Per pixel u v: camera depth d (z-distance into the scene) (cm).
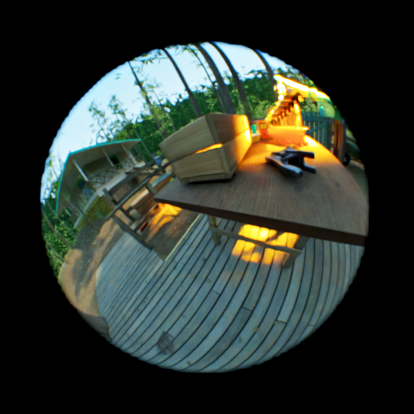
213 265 81.7
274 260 62.9
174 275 85.4
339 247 34.1
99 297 73.6
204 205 22.9
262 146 42.3
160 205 169.4
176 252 106.3
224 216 21.1
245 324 37.7
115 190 180.3
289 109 21.7
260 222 15.9
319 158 18.1
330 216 8.3
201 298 62.0
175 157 27.7
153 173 253.4
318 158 18.3
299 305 29.5
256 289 53.4
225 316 46.0
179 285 75.6
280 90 26.9
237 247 85.6
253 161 31.3
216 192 25.0
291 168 15.0
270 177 21.1
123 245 160.5
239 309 49.3
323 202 10.3
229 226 107.0
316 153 20.6
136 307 62.9
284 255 62.4
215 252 90.5
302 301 30.3
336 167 12.3
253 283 57.7
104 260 147.5
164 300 66.8
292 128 26.8
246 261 72.8
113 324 39.6
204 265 84.3
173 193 35.9
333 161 14.1
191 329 42.7
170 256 105.2
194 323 46.5
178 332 41.3
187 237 117.9
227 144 20.9
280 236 74.2
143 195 188.3
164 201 37.2
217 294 61.0
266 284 52.9
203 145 20.8
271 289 48.6
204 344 30.9
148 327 45.5
